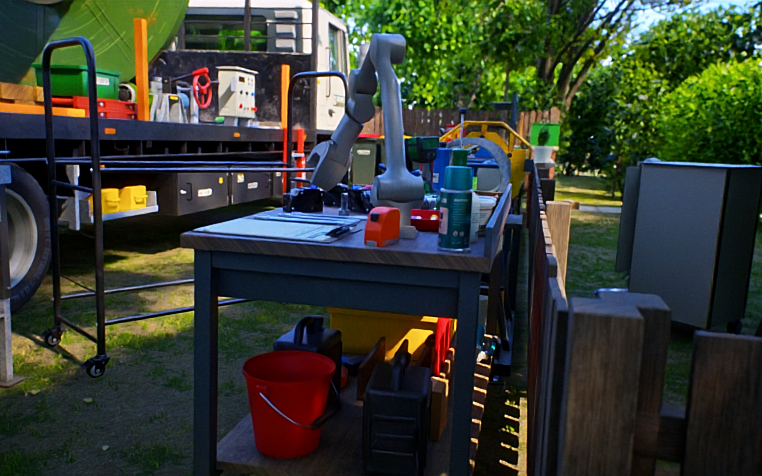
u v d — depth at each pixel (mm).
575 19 14866
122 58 4915
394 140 1516
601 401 913
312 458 1579
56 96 3880
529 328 2728
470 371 1347
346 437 1692
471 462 1592
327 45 8034
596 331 900
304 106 7379
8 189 3229
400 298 1402
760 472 944
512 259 3553
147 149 4558
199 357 1479
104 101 3942
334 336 1850
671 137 8733
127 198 4331
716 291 3275
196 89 5080
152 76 5084
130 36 4875
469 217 1332
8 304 2454
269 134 6117
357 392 1918
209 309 1456
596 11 11695
